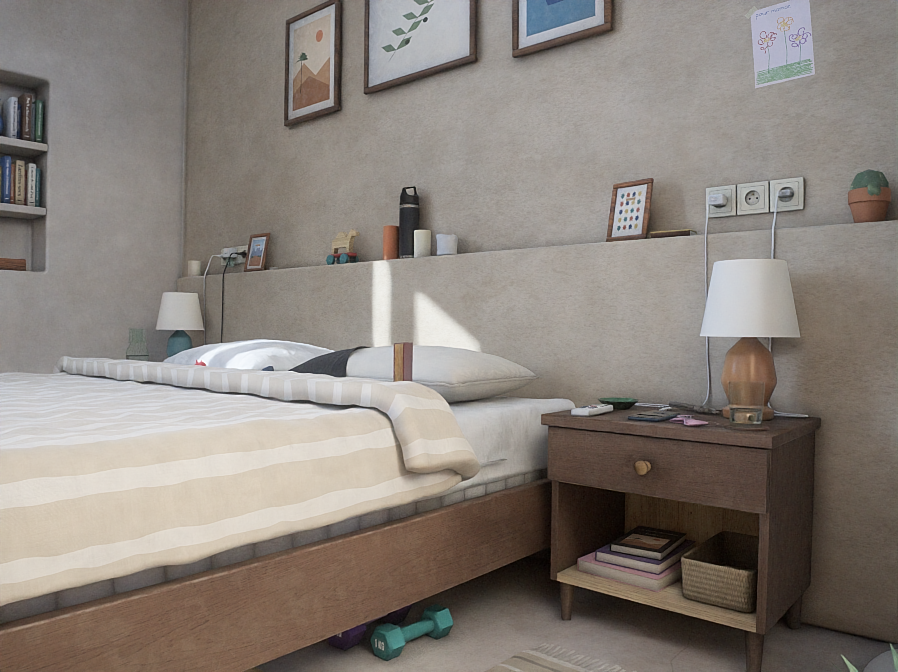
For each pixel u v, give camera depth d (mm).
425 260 2435
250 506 1083
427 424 1344
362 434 1294
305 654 1484
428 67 2559
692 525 1808
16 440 983
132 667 958
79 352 3340
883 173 1632
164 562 971
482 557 1561
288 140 3142
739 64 1853
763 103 1813
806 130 1745
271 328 3020
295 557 1172
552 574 1678
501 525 1614
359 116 2834
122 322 3499
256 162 3304
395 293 2530
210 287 3343
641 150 2040
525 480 1756
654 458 1488
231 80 3451
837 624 1587
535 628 1631
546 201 2255
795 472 1495
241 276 3171
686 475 1441
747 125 1841
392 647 1450
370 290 2615
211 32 3580
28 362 3165
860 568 1558
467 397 1828
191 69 3708
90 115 3358
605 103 2116
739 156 1856
